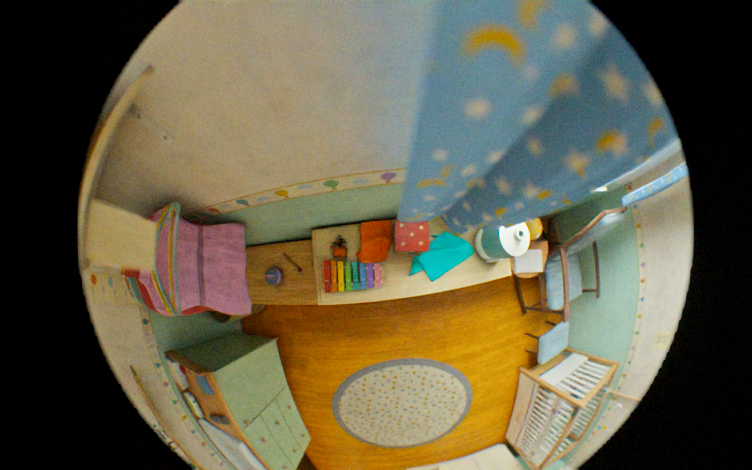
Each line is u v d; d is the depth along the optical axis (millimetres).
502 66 63
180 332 614
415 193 260
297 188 461
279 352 1296
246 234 823
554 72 55
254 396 687
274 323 1355
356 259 826
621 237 642
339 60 153
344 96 212
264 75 142
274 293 998
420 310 1392
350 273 786
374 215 815
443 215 414
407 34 126
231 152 255
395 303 1406
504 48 51
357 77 183
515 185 177
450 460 918
